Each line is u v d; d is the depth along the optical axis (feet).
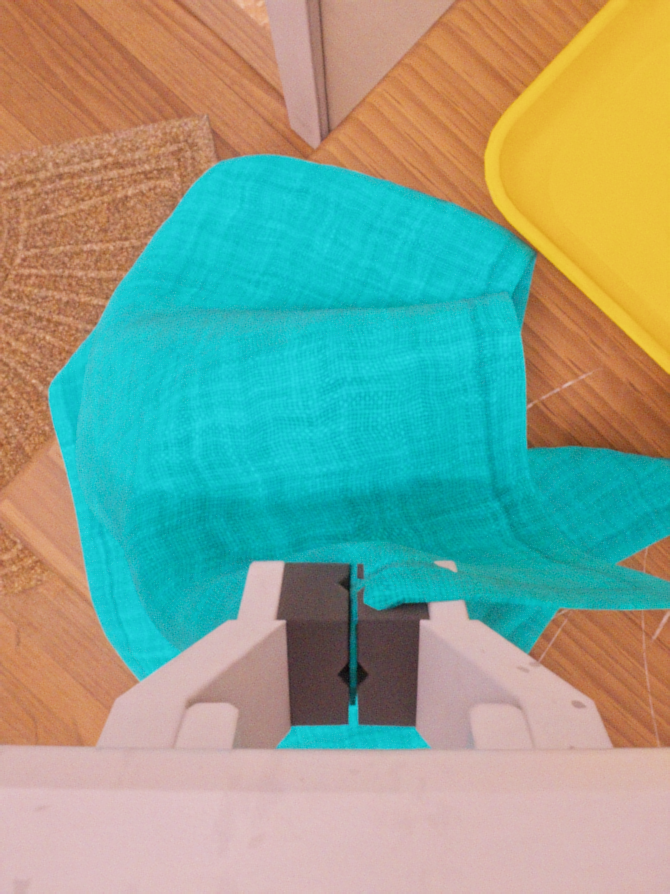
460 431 0.495
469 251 0.742
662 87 0.753
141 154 3.293
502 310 0.483
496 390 0.484
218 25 3.288
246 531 0.506
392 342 0.480
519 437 0.511
